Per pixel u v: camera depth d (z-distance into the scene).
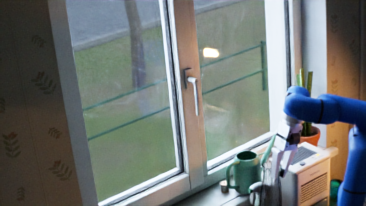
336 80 2.465
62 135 1.745
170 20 2.026
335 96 1.940
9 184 1.678
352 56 2.493
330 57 2.402
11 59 1.586
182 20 2.029
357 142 1.888
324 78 2.429
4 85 1.593
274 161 2.039
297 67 2.481
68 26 1.777
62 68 1.802
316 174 2.205
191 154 2.214
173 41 2.052
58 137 1.739
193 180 2.254
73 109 1.863
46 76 1.664
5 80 1.591
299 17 2.412
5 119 1.620
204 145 2.273
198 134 2.209
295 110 1.901
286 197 2.214
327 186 2.265
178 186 2.216
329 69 2.418
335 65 2.436
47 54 1.648
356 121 1.923
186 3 2.021
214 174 2.346
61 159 1.764
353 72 2.526
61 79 1.810
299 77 2.403
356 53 2.506
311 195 2.222
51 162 1.745
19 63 1.603
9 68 1.589
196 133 2.202
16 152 1.667
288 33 2.429
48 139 1.720
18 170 1.685
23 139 1.670
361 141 1.884
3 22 1.544
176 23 2.017
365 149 1.862
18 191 1.701
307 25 2.411
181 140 2.203
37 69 1.641
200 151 2.237
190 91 2.132
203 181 2.288
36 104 1.667
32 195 1.733
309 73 2.384
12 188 1.687
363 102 1.927
